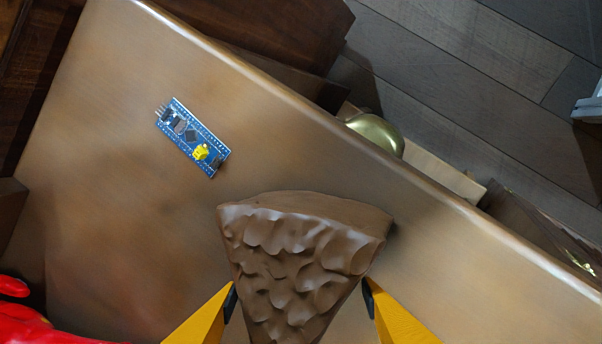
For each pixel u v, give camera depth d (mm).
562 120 998
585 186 999
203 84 292
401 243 266
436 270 262
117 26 306
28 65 350
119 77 309
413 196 261
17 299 357
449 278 260
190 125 295
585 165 995
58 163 332
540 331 249
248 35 629
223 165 294
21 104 365
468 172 1023
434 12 1051
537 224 583
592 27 964
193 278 309
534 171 1026
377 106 1110
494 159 1047
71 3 351
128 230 320
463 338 261
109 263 328
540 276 246
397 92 1093
